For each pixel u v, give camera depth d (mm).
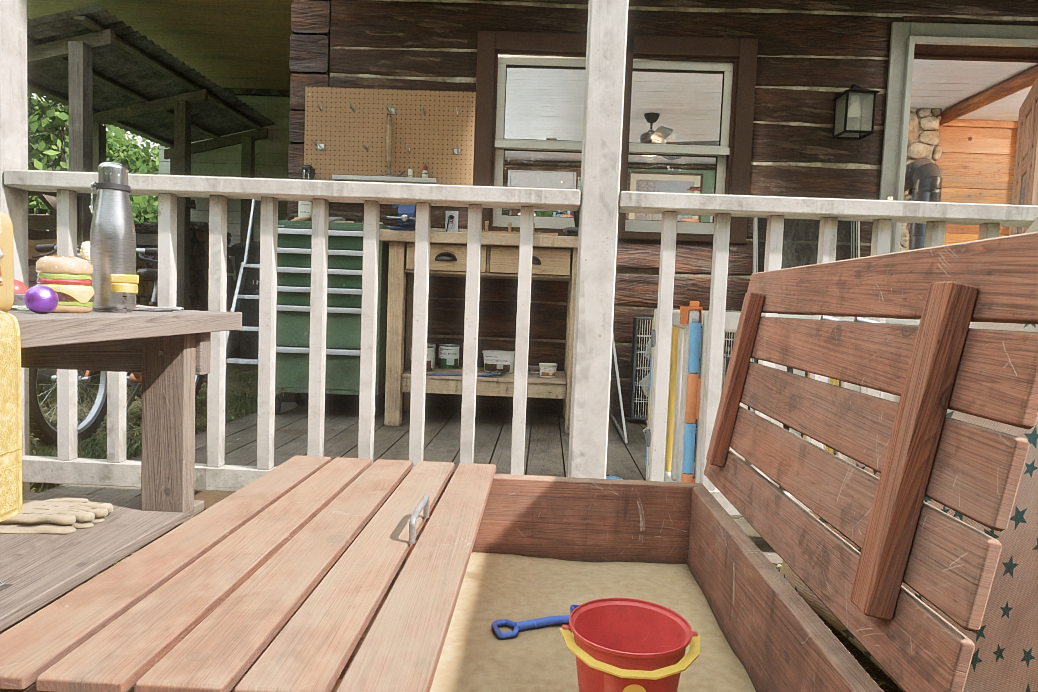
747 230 3721
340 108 3715
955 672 600
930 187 5493
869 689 695
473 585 1309
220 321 1406
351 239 3290
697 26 3665
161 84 5218
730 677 1018
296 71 3734
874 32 3637
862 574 720
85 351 1380
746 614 1053
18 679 625
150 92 5352
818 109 3671
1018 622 930
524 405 1708
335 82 3736
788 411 1096
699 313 1793
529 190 1646
